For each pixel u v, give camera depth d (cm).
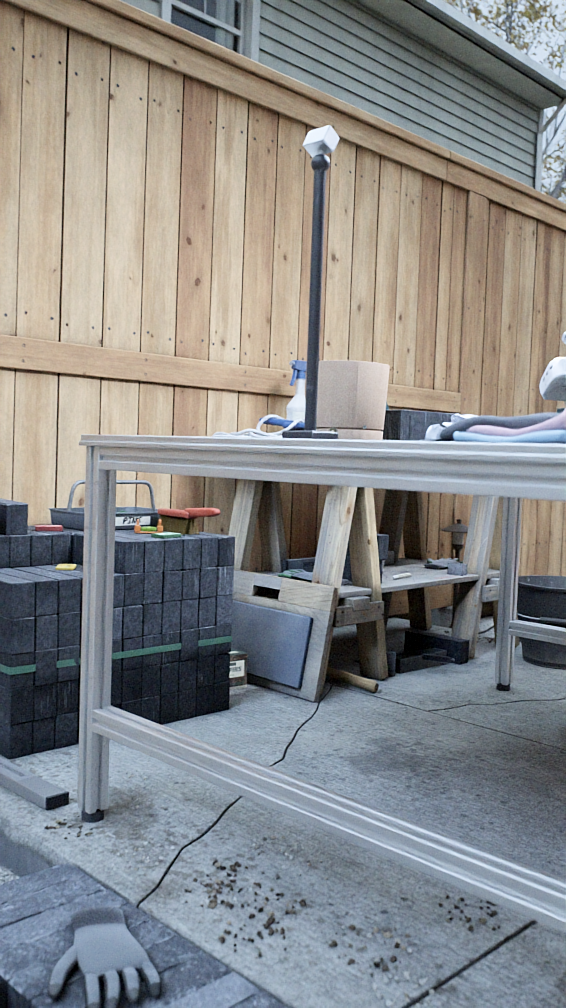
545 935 134.1
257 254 312.7
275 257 318.7
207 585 238.0
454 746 222.1
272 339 320.2
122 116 270.5
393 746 220.4
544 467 102.2
